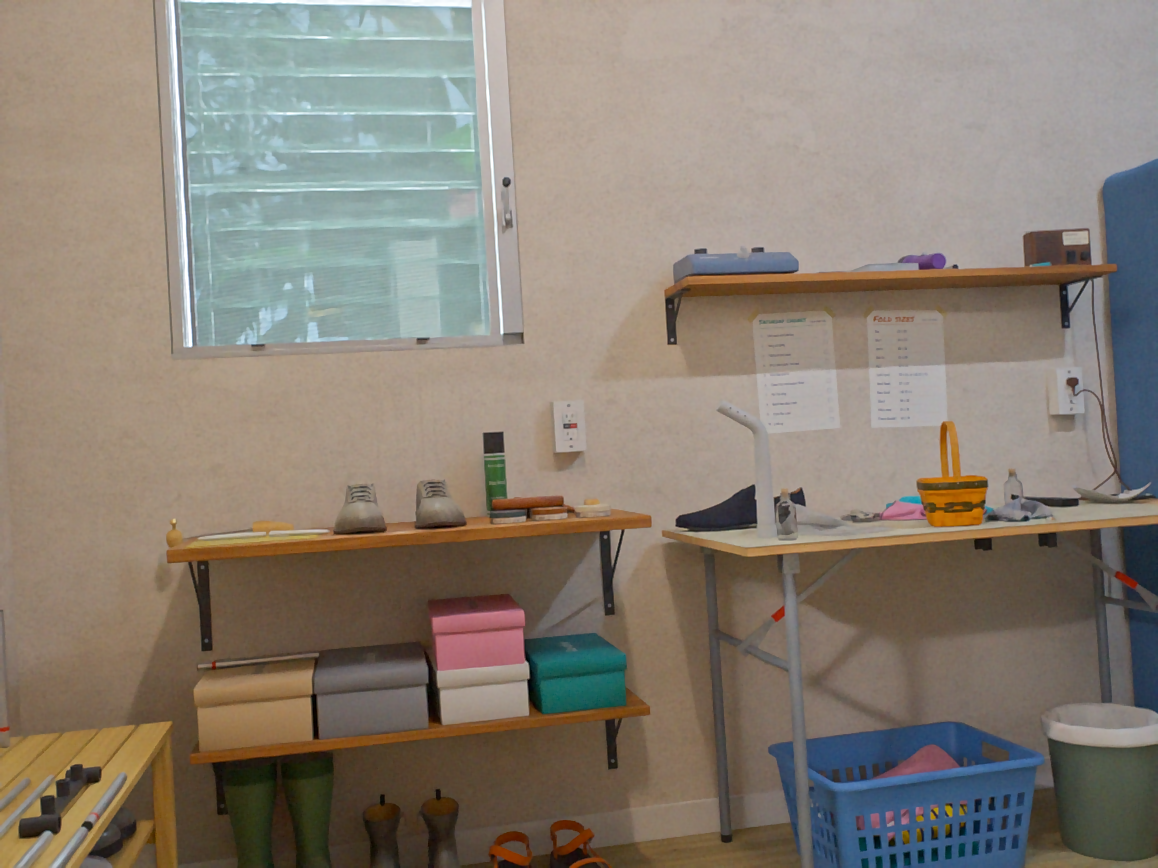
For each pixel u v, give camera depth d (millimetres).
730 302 2780
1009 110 2945
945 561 2870
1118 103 3009
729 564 2758
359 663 2354
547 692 2331
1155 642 2870
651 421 2731
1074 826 2450
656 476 2730
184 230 2625
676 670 2724
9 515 2439
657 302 2744
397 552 2604
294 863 2530
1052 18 2978
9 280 2460
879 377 2850
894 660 2835
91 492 2479
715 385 2766
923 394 2872
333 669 2302
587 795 2673
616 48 2743
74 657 2462
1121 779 2385
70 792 1691
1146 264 2830
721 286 2605
